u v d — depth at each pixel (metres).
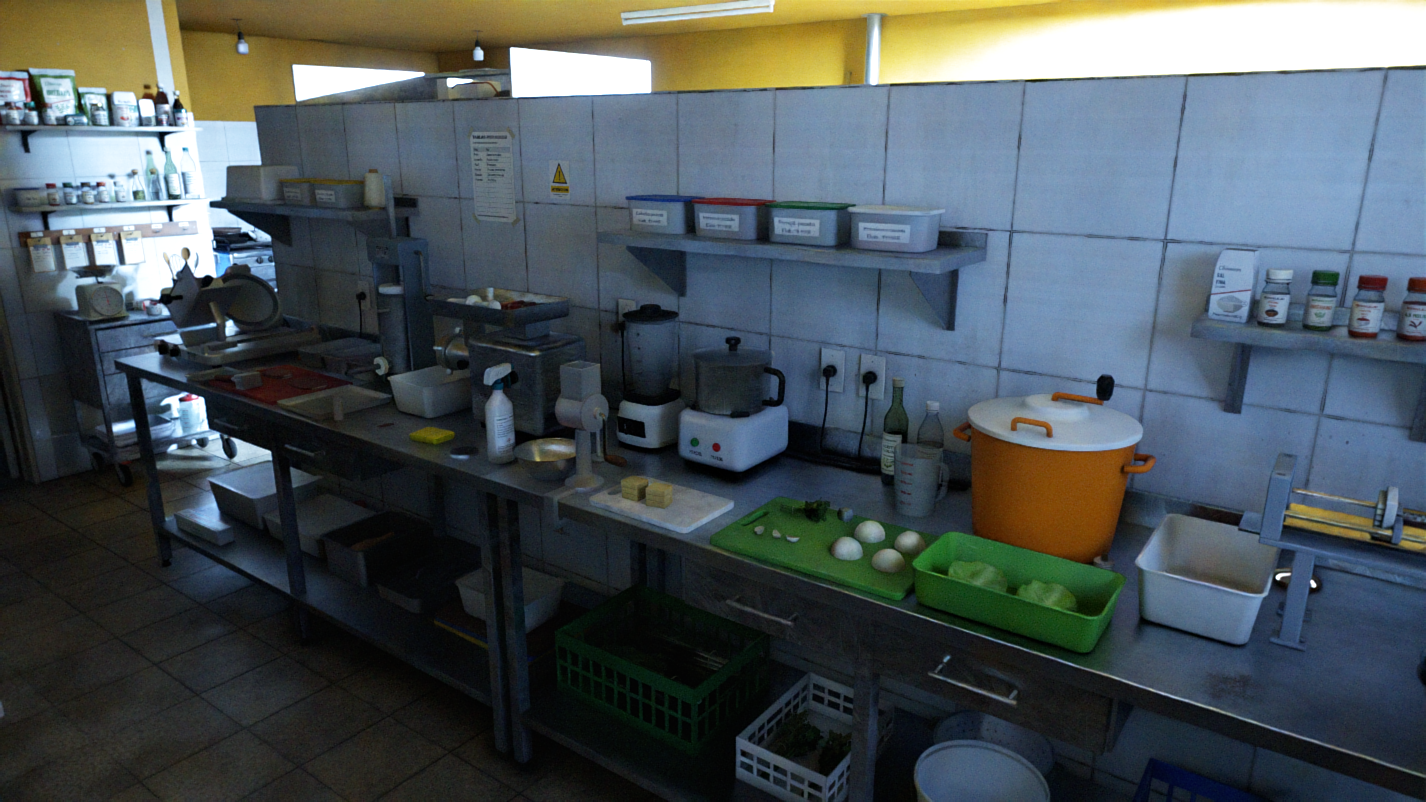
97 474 4.931
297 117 3.736
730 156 2.547
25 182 4.536
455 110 3.168
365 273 3.696
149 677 3.079
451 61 9.378
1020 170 2.093
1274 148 1.799
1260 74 1.786
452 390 2.905
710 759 2.372
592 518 2.168
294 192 3.476
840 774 2.311
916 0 5.847
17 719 2.856
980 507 1.940
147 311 4.760
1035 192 2.085
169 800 2.509
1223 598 1.575
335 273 3.822
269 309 3.811
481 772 2.621
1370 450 1.815
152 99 4.937
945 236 2.218
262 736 2.777
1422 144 1.665
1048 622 1.579
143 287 5.048
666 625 2.806
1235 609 1.569
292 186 3.653
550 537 3.374
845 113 2.316
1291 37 5.232
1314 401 1.853
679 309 2.775
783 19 6.794
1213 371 1.950
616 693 2.508
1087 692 1.564
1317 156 1.761
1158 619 1.657
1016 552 1.792
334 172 3.668
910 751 2.404
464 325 2.822
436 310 2.739
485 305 2.637
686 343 2.788
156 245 5.067
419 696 2.978
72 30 4.595
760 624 1.967
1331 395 1.834
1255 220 1.844
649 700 2.437
